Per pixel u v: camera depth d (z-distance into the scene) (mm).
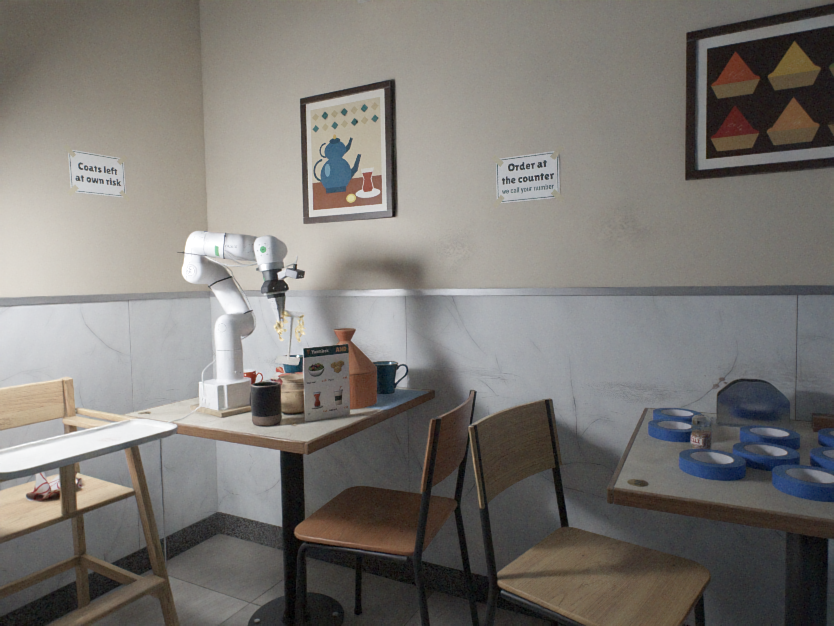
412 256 2029
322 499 2282
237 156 2391
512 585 1262
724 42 1531
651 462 1181
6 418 1585
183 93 2374
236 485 2502
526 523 1886
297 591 1544
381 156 2047
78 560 1817
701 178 1570
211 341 2520
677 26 1596
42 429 1882
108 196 2081
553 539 1480
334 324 2206
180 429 1574
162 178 2286
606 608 1168
